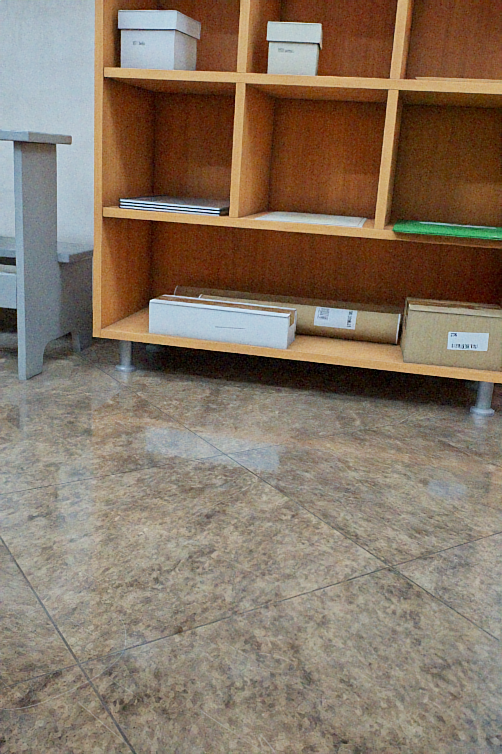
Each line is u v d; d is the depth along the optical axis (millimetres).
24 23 1824
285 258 1809
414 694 708
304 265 1804
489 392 1534
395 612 837
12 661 718
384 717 676
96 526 986
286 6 1667
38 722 644
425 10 1609
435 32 1616
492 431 1451
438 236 1427
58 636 759
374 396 1625
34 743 621
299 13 1665
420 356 1499
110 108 1538
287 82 1416
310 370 1798
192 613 812
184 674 715
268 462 1232
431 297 1758
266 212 1721
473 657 768
